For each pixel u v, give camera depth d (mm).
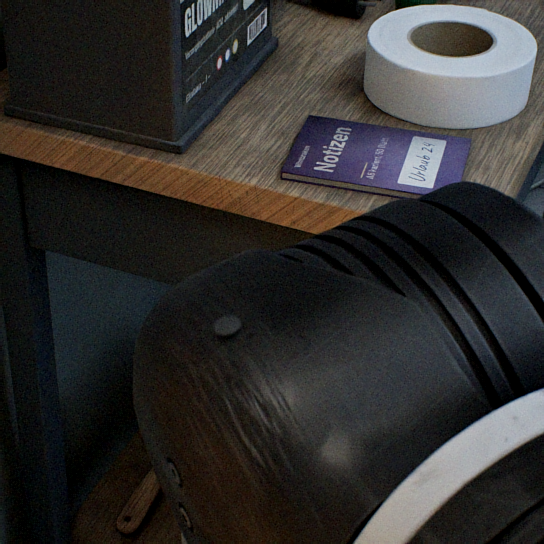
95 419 1603
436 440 240
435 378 249
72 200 1127
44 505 1394
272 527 244
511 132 1089
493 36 1127
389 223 284
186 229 1090
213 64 1076
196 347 258
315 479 240
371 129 1071
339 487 237
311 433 242
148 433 300
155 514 1539
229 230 1071
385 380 248
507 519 216
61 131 1067
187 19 996
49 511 1397
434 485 226
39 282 1224
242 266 276
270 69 1181
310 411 243
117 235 1128
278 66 1187
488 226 278
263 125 1088
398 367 249
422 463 230
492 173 1029
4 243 1185
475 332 259
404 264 271
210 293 268
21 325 1241
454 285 266
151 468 1605
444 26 1157
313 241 289
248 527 248
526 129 1094
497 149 1063
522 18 1295
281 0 1319
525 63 1084
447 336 257
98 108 1046
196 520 288
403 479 234
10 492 1428
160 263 1126
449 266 267
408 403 246
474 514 219
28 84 1060
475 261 268
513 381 259
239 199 1018
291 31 1255
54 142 1066
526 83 1104
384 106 1111
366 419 244
